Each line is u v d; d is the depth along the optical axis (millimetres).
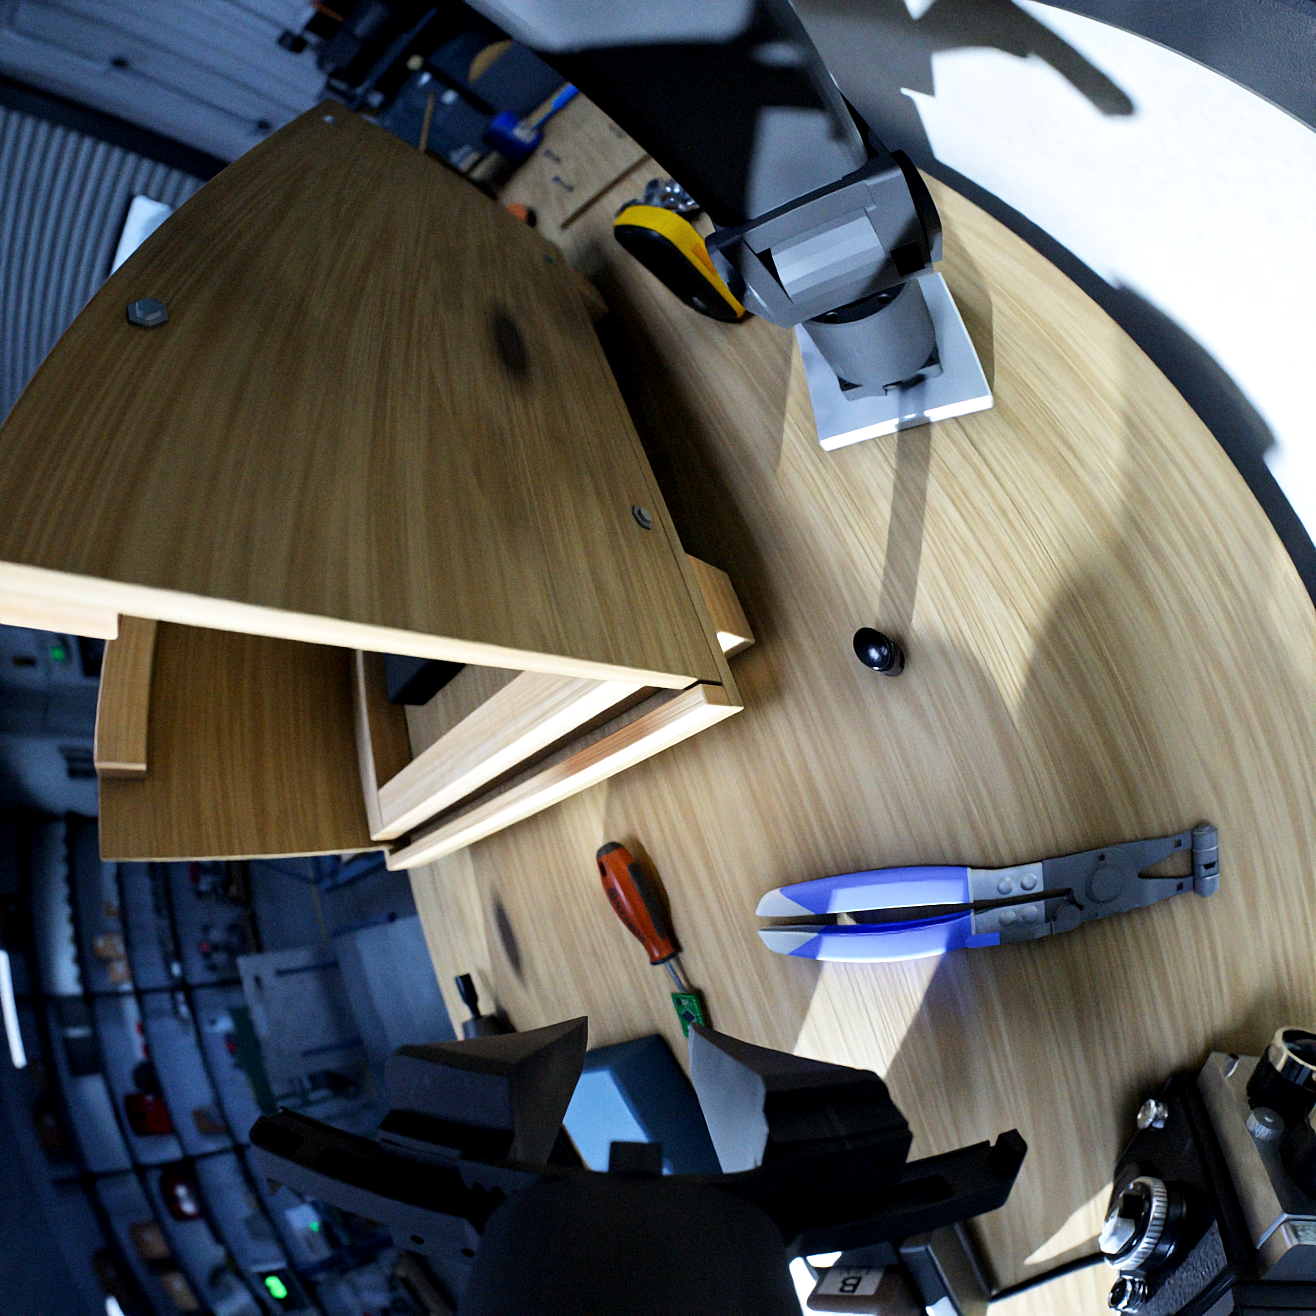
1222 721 143
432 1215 55
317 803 308
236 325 86
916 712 224
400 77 756
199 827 226
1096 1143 133
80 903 3326
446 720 338
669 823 292
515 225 307
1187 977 133
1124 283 162
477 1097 78
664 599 212
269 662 317
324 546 95
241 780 265
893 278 140
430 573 119
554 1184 56
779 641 266
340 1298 2719
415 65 442
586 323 311
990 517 211
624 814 311
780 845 254
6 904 2170
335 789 325
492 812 271
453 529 132
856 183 100
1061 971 169
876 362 208
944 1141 177
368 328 132
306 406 102
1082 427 186
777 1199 71
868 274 138
